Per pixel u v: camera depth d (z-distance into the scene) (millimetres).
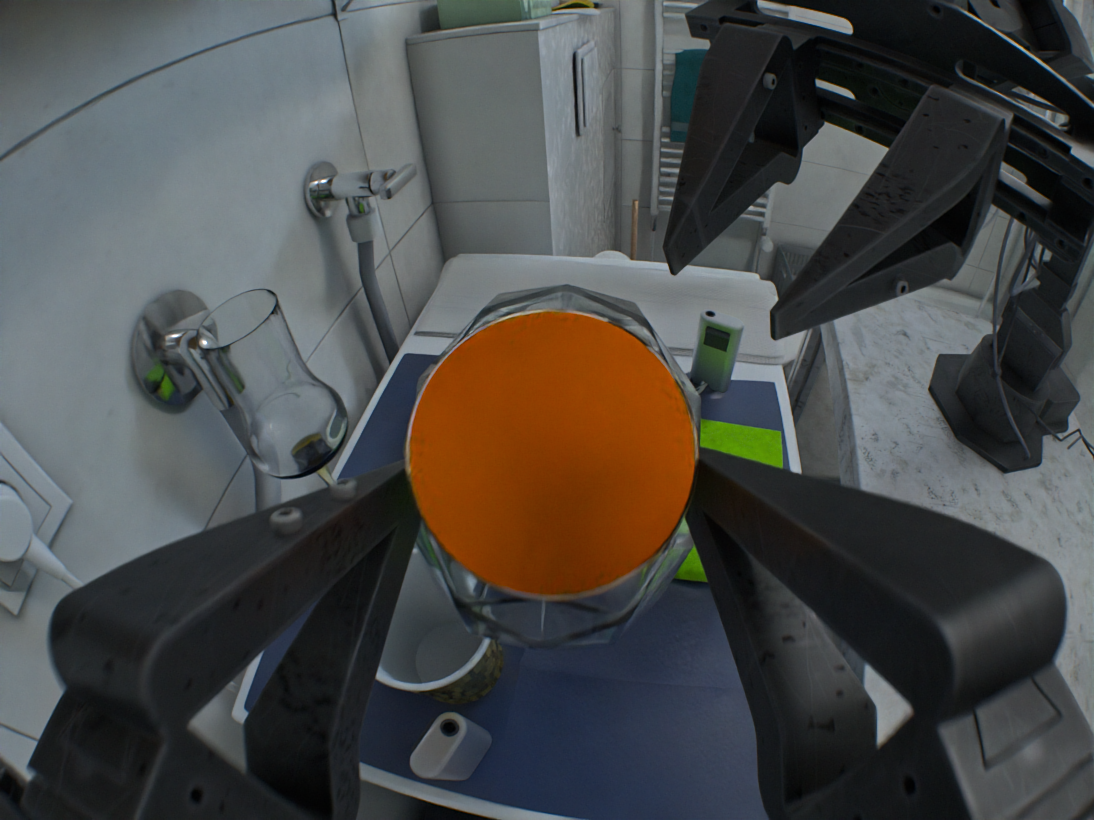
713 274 549
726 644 287
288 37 298
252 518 62
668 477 79
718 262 2056
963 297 1748
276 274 371
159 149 217
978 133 63
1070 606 274
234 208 304
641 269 577
